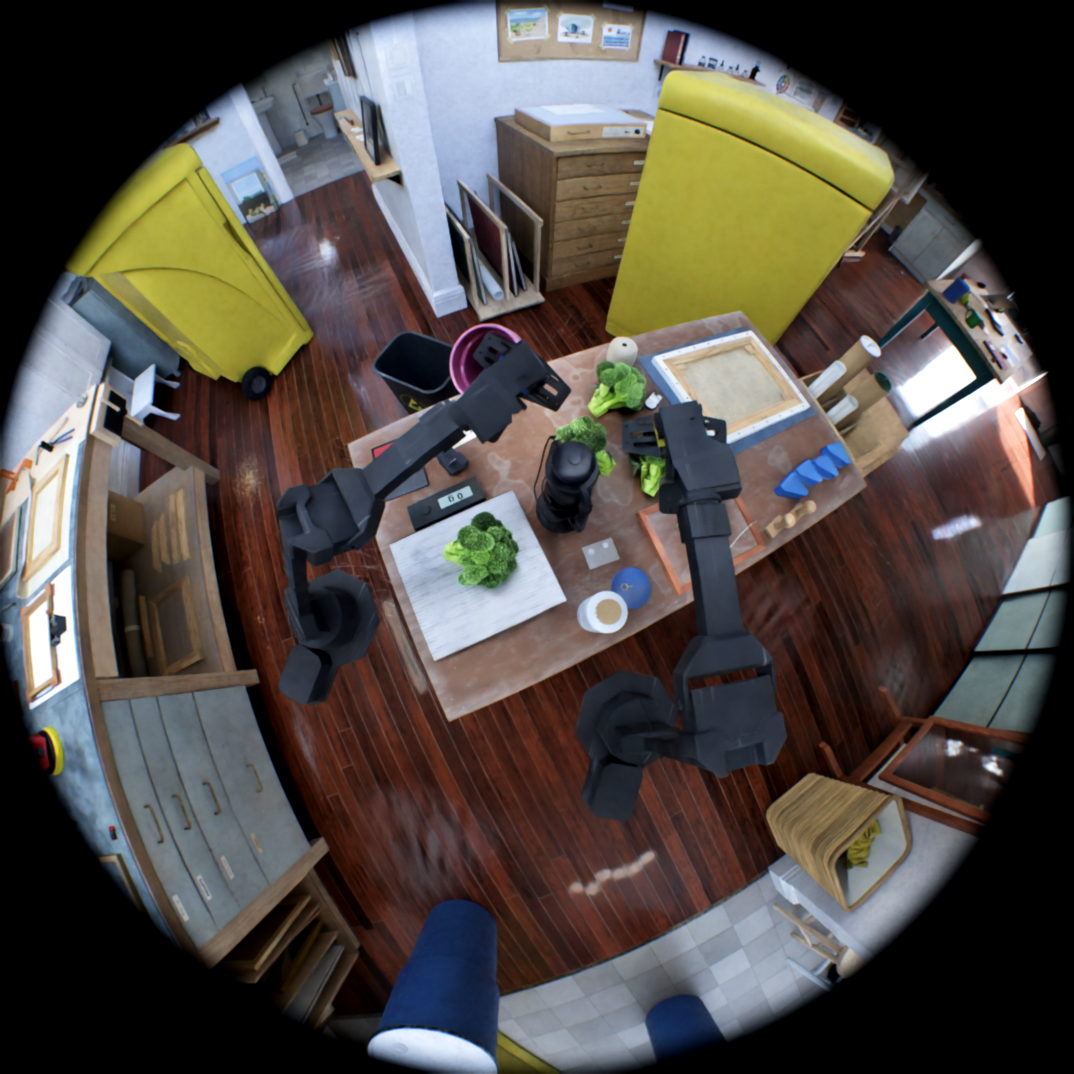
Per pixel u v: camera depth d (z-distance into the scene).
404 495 0.786
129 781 0.555
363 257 2.074
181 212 0.788
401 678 1.392
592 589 0.736
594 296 1.937
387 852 1.189
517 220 1.769
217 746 0.940
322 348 1.837
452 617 0.684
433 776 1.290
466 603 0.692
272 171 2.092
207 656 1.179
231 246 1.085
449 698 0.678
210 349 1.301
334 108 2.508
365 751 1.308
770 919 1.060
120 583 1.158
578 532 0.694
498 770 1.303
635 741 0.499
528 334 1.843
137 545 1.265
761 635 1.442
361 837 1.202
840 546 1.551
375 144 0.992
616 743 0.582
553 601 0.694
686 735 0.290
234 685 1.194
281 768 1.265
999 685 1.009
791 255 0.921
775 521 0.761
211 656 1.180
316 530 0.374
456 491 0.769
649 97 1.319
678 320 1.499
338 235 2.181
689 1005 0.872
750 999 0.906
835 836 0.824
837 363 0.854
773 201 0.801
